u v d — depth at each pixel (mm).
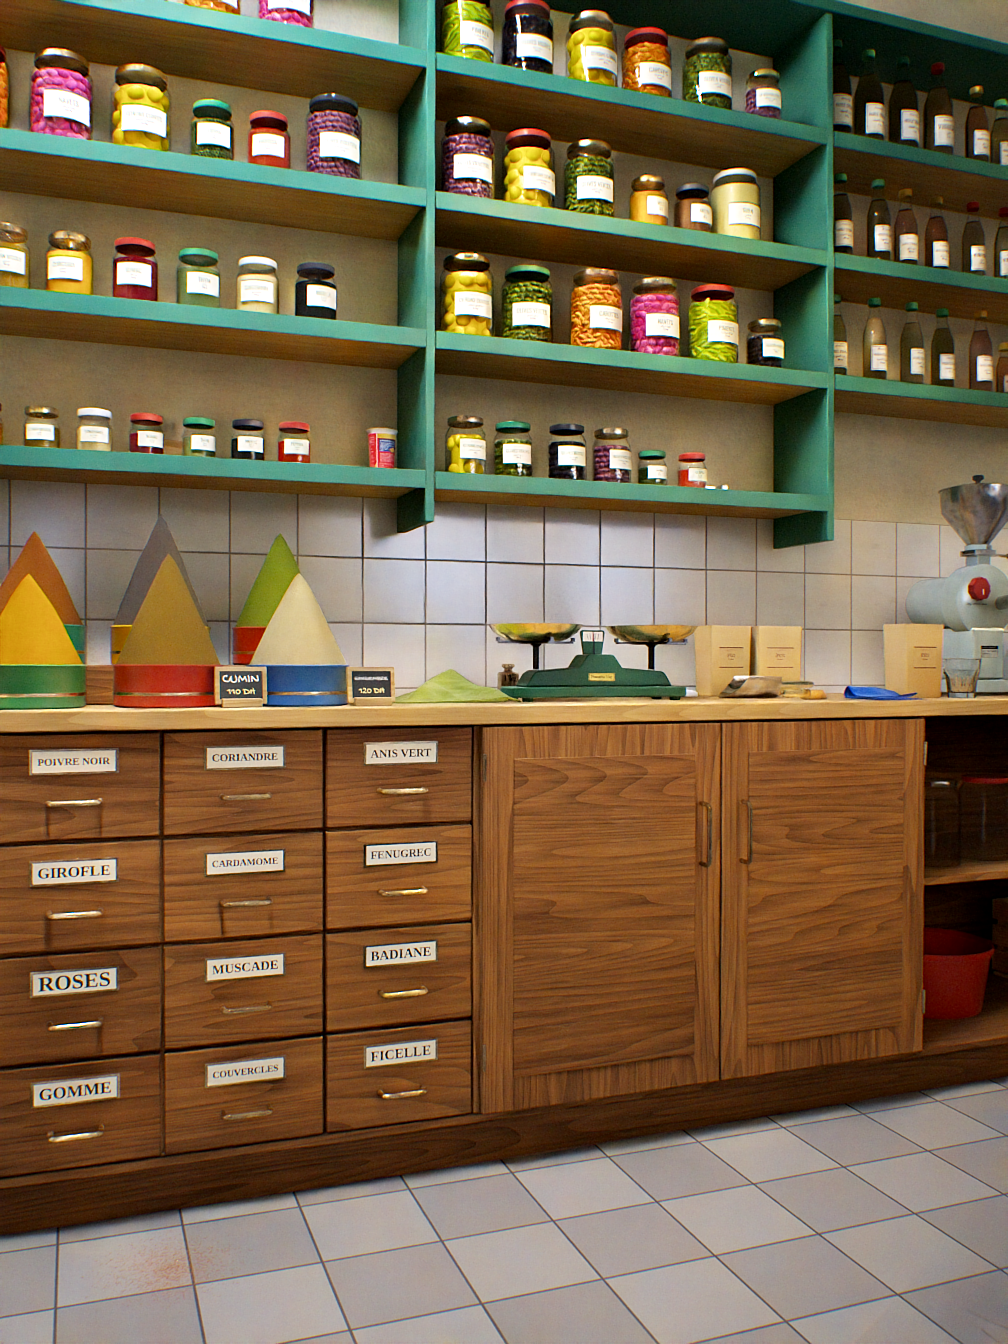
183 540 2491
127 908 1924
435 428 2692
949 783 2621
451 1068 2125
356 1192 2063
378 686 2105
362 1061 2066
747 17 2812
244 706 2005
